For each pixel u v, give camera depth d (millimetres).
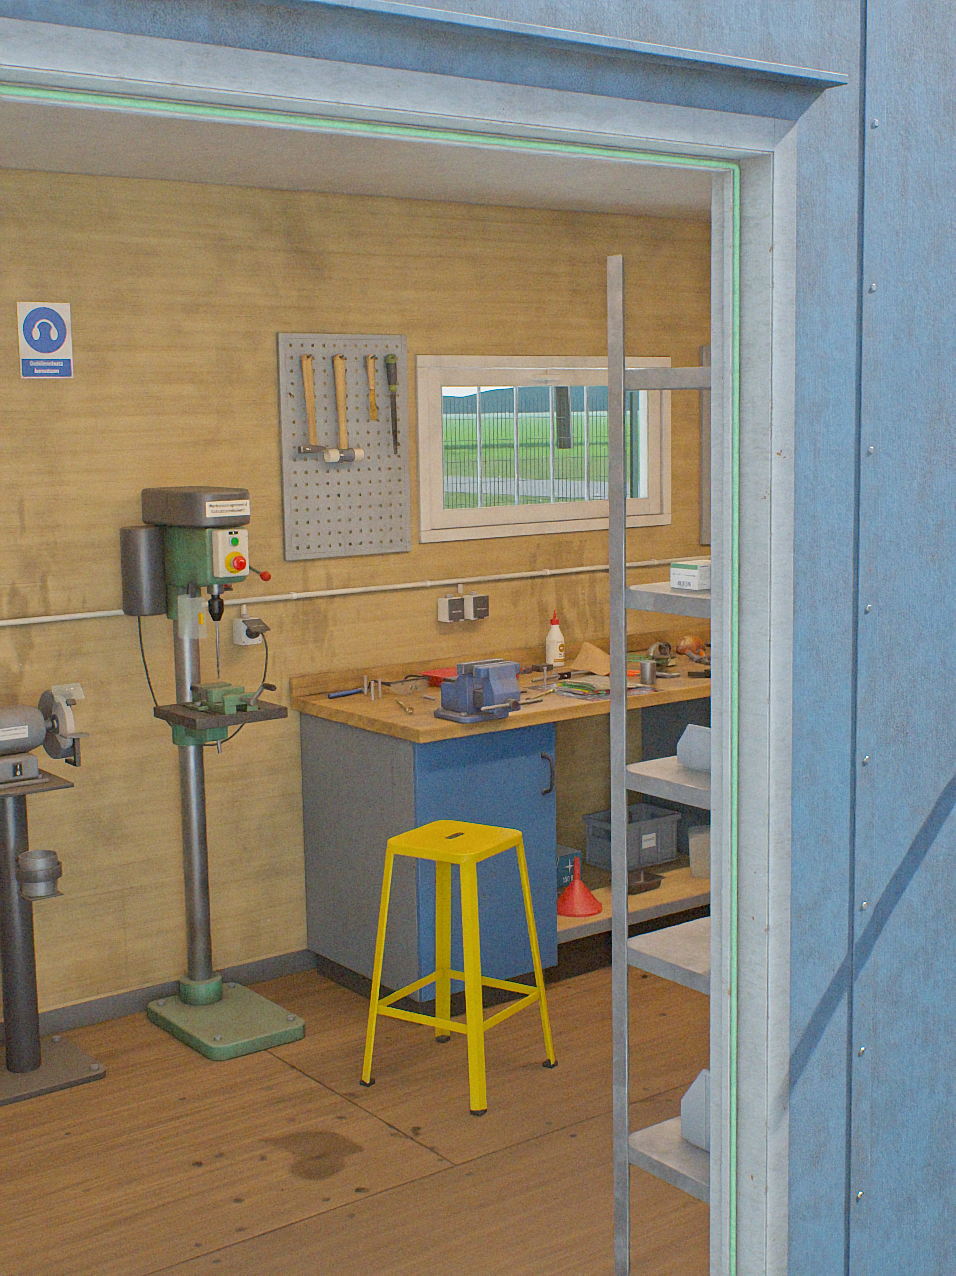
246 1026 4601
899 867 2322
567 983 5031
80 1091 4288
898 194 2181
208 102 1629
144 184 4613
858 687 2226
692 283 5895
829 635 2185
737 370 2098
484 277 5345
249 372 4868
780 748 2143
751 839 2171
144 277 4640
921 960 2373
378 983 4252
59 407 4528
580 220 5560
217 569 4396
